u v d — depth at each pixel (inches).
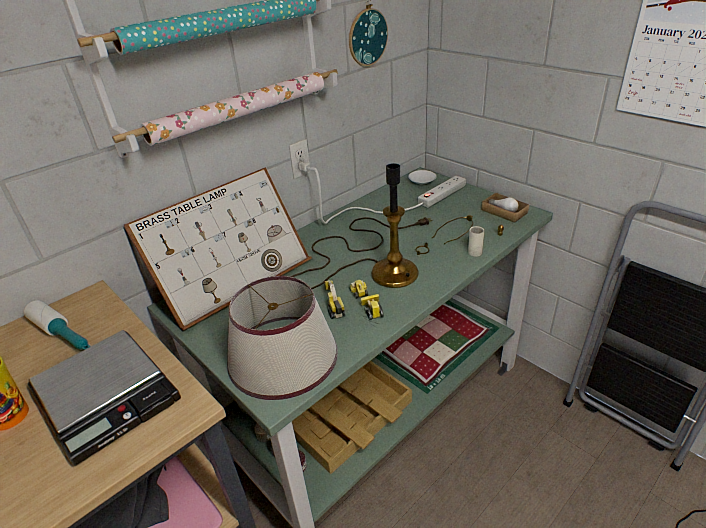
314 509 56.41
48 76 40.83
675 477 66.86
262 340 41.41
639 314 62.83
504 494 66.27
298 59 57.08
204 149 53.19
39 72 40.29
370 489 67.89
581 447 71.27
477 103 69.83
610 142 58.98
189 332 51.53
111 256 50.55
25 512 30.73
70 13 39.54
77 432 34.06
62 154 43.79
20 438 35.25
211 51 49.58
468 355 74.11
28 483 32.33
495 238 62.65
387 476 69.31
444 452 71.84
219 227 54.93
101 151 46.10
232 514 45.20
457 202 70.74
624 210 61.40
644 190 58.60
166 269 51.29
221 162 55.25
